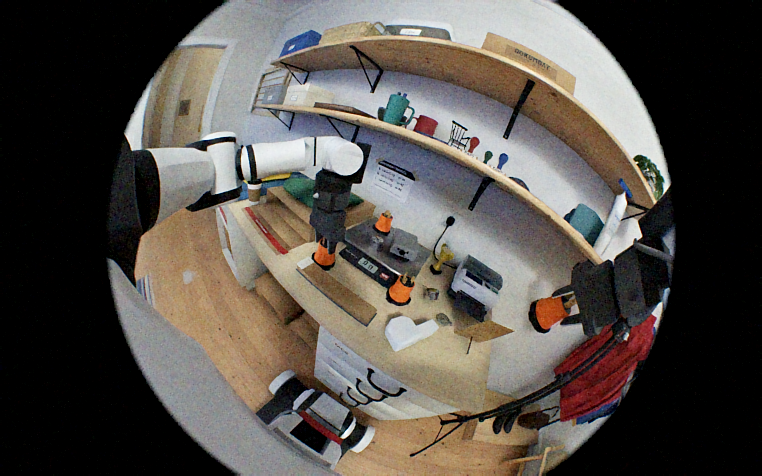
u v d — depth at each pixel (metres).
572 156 0.405
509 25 0.259
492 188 0.629
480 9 0.265
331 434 0.206
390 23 0.320
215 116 1.000
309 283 0.422
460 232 0.745
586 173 0.386
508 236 0.648
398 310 0.462
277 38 0.840
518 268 0.656
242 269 0.917
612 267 0.094
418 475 0.296
